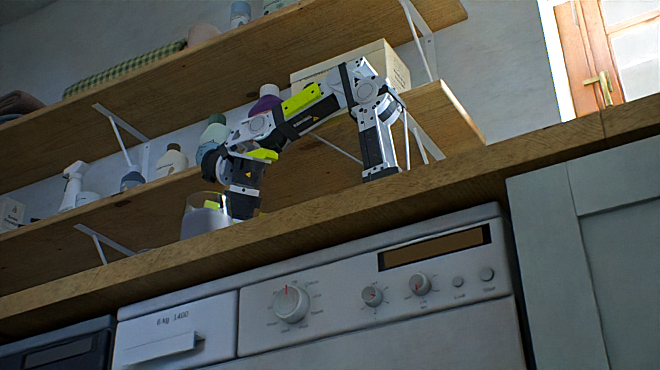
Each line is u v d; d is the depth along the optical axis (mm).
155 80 2077
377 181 1049
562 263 884
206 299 1160
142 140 2296
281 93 2128
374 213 1051
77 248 2078
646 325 823
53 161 2378
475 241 988
